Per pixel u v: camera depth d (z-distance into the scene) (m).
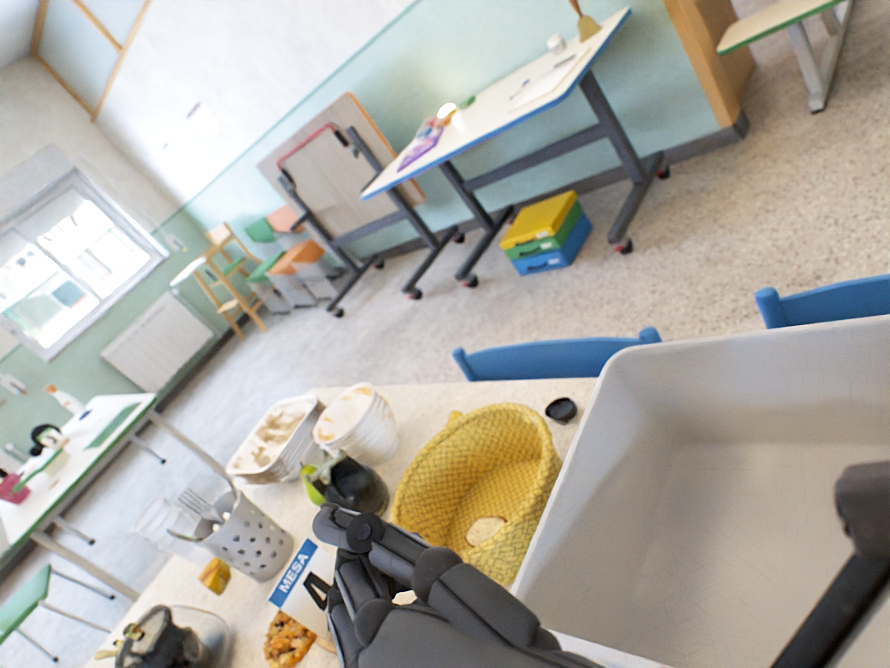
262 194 4.496
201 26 3.435
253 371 4.298
